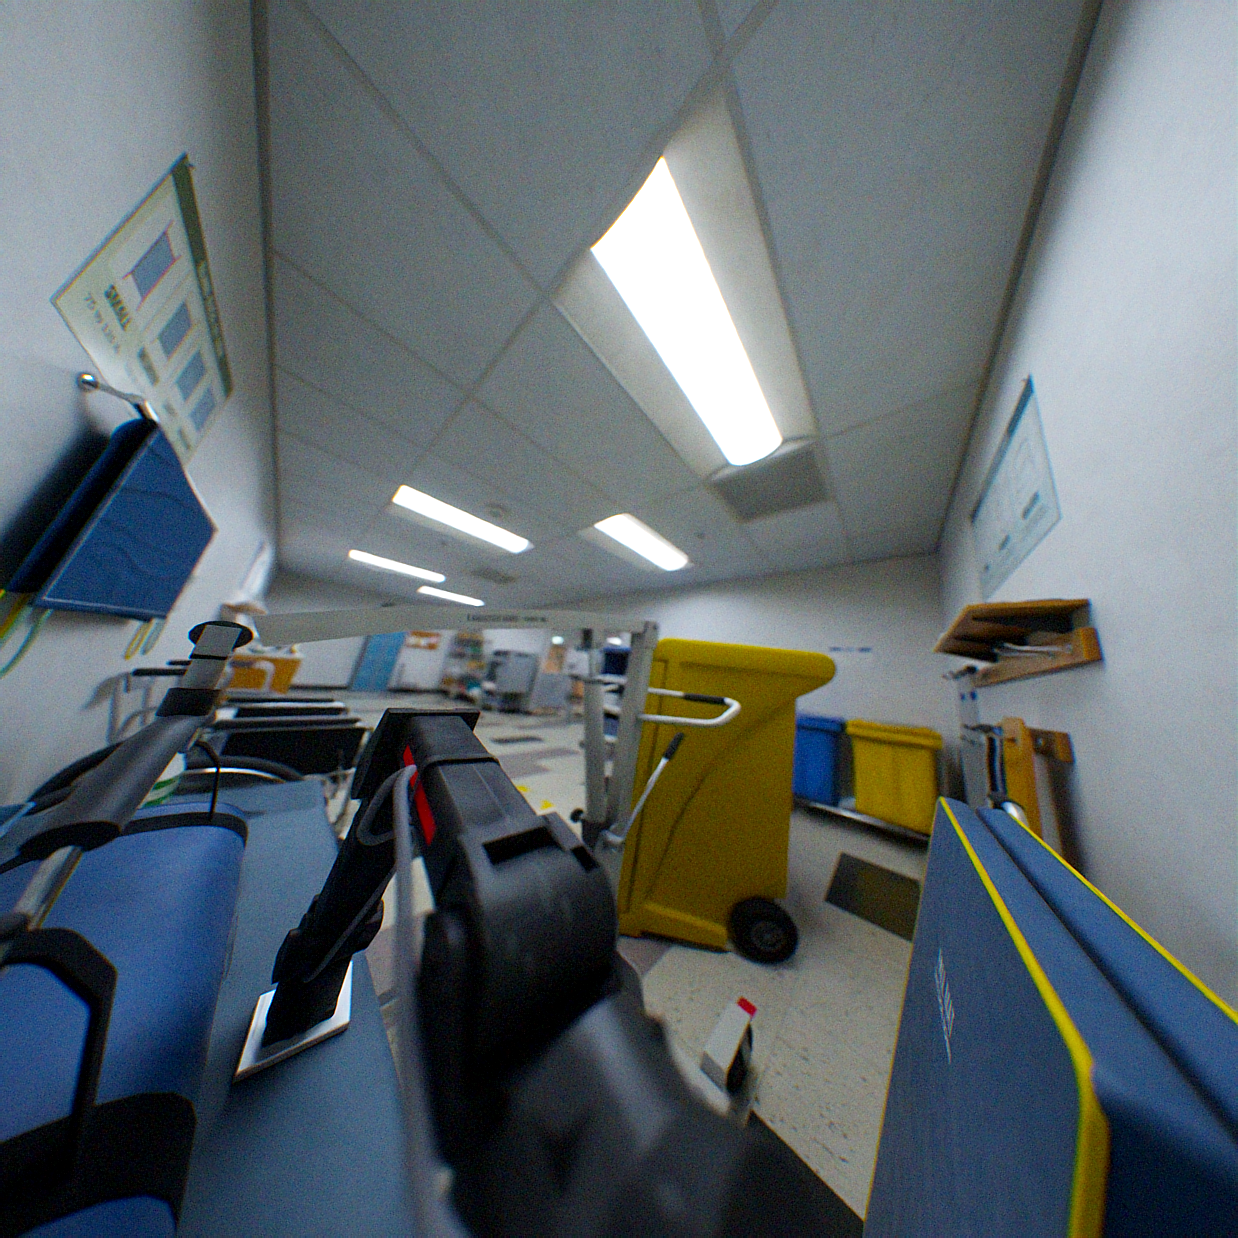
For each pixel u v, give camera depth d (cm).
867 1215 46.3
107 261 55.9
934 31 56.3
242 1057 28.5
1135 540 51.5
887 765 186.9
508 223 86.7
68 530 66.1
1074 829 73.7
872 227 80.2
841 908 121.9
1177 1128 11.9
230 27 58.6
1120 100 50.0
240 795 76.8
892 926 115.0
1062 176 65.5
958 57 58.3
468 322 113.1
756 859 102.9
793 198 76.9
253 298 105.1
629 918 98.5
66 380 58.4
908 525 209.2
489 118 70.3
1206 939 43.0
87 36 41.4
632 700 84.5
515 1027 10.4
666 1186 7.0
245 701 126.0
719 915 99.7
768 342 112.9
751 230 84.4
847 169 71.9
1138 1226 11.6
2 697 77.3
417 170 79.0
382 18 60.5
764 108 65.5
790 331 104.9
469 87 66.8
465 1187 8.9
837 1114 61.1
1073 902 26.2
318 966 29.9
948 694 213.3
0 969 13.7
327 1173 23.2
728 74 62.2
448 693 727.7
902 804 178.9
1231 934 39.7
